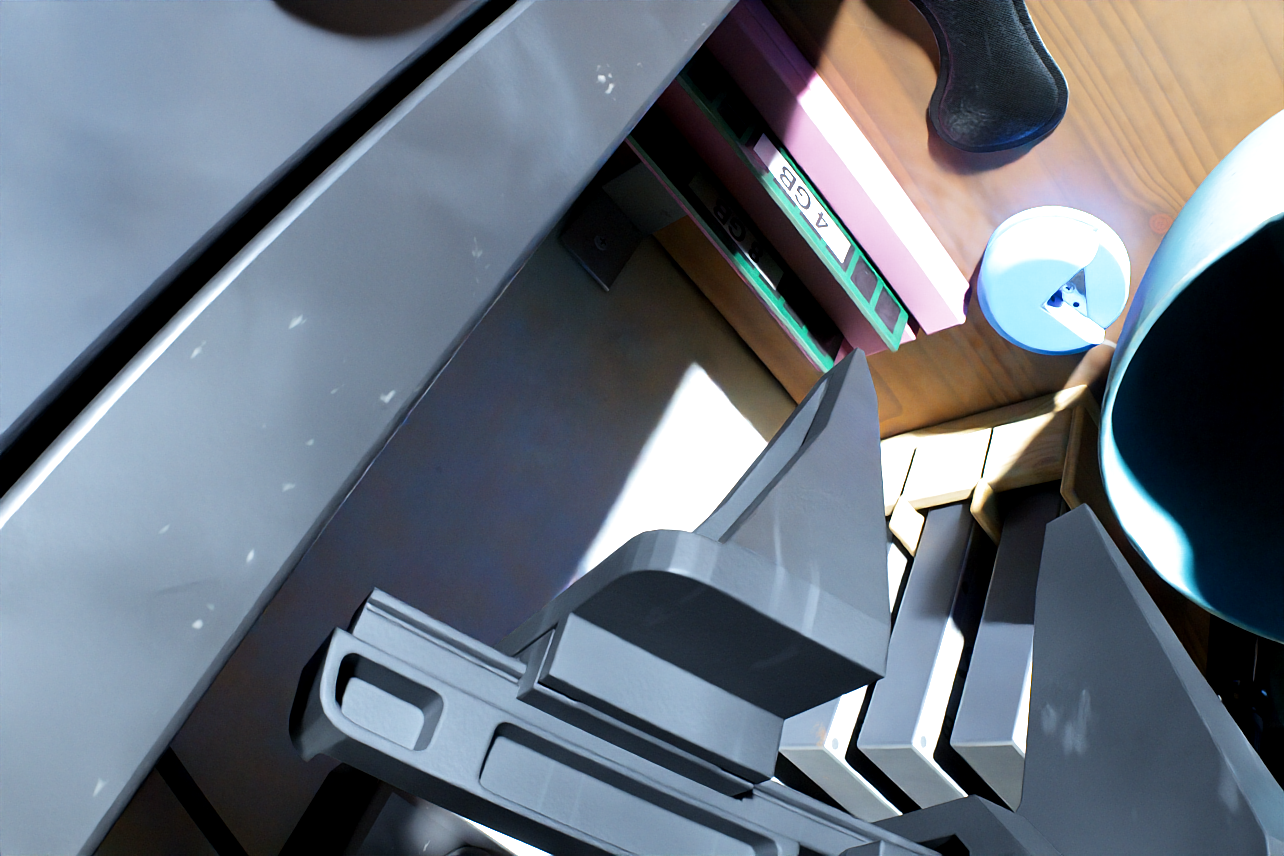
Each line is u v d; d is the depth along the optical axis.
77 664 0.066
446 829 0.219
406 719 0.104
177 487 0.074
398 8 0.100
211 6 0.085
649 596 0.097
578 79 0.117
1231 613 0.273
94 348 0.072
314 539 0.082
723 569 0.094
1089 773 0.152
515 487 0.349
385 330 0.091
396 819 0.212
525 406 0.361
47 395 0.069
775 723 0.110
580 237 0.395
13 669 0.063
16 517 0.065
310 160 0.195
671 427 0.409
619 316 0.404
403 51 0.099
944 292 0.355
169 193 0.079
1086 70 0.290
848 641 0.098
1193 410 0.294
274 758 0.267
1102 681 0.157
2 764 0.060
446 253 0.097
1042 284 0.329
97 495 0.070
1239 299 0.299
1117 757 0.148
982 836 0.115
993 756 0.310
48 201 0.071
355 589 0.298
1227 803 0.127
